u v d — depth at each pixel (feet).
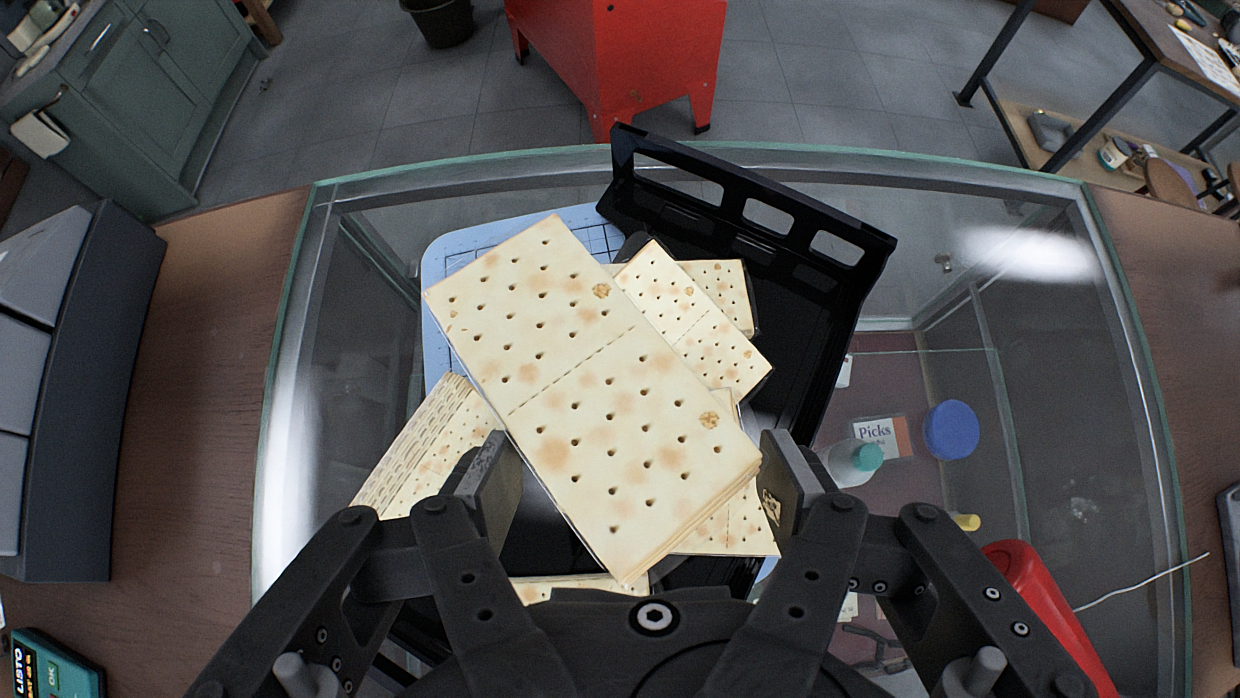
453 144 5.107
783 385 1.057
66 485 0.768
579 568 0.944
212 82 4.758
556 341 0.448
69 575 0.724
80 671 0.711
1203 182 4.907
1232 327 1.208
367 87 5.460
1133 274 1.239
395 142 5.133
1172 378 1.130
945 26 6.231
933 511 0.304
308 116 5.331
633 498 0.399
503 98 5.330
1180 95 6.660
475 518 0.341
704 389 0.439
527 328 0.451
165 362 1.073
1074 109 5.875
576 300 0.465
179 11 3.782
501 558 0.941
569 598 0.253
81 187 3.745
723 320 0.900
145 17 3.260
